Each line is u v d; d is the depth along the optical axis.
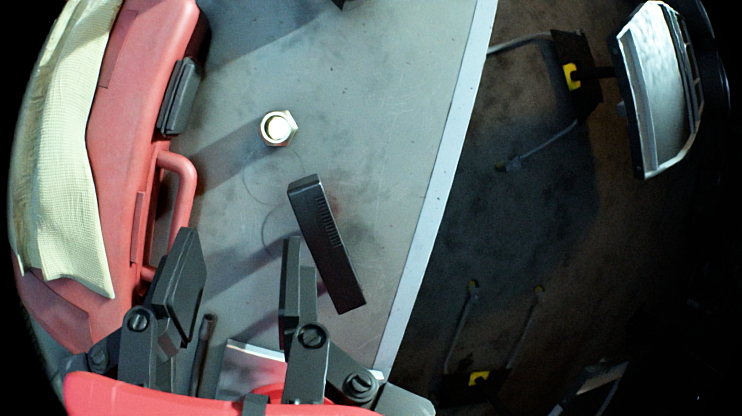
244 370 0.269
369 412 0.065
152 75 0.154
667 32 0.598
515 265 1.516
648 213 1.871
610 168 1.596
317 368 0.081
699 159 2.138
